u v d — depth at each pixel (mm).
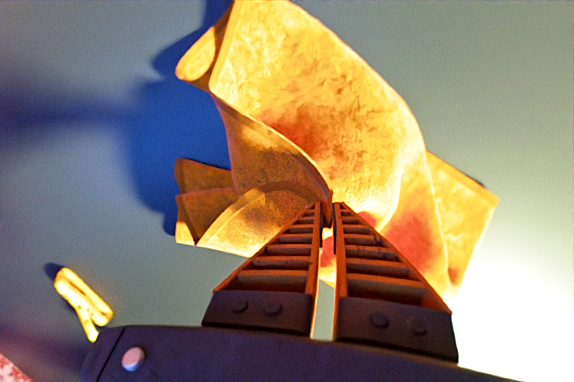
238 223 108
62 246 247
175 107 99
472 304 101
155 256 218
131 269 244
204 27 52
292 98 67
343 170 73
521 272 61
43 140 135
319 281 169
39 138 134
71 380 667
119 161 144
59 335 452
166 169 141
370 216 90
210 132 109
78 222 210
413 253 96
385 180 66
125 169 149
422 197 74
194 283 229
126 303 295
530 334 77
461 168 53
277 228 91
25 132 129
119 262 241
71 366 570
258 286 64
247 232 110
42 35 59
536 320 68
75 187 174
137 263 234
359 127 59
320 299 182
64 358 546
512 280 69
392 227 100
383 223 86
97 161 148
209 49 59
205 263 205
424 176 65
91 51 70
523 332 81
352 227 56
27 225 232
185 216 154
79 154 144
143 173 149
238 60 61
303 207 81
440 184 65
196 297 244
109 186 167
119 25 55
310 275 51
